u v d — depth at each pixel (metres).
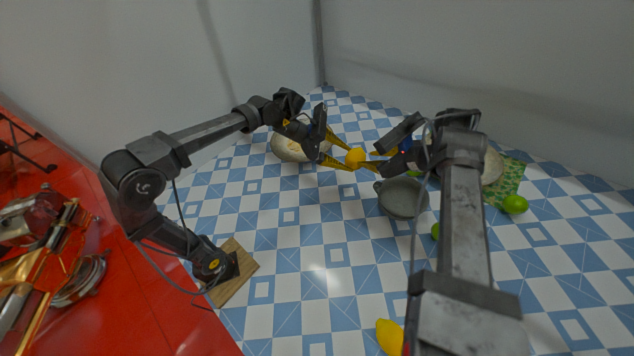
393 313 0.541
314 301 0.574
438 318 0.186
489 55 0.721
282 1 0.883
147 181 0.322
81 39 0.535
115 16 0.560
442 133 0.312
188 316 1.352
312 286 0.598
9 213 1.311
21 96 0.506
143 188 0.322
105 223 1.864
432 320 0.186
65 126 0.582
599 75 0.594
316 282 0.603
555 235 0.624
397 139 0.430
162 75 0.692
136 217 0.337
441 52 0.806
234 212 0.777
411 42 0.852
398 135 0.433
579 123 0.680
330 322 0.541
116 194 0.301
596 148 0.690
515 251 0.607
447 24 0.743
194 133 0.378
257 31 0.861
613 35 0.540
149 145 0.346
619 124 0.626
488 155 0.774
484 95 0.801
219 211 0.785
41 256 1.278
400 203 0.709
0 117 2.518
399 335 0.466
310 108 1.153
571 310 0.513
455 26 0.733
